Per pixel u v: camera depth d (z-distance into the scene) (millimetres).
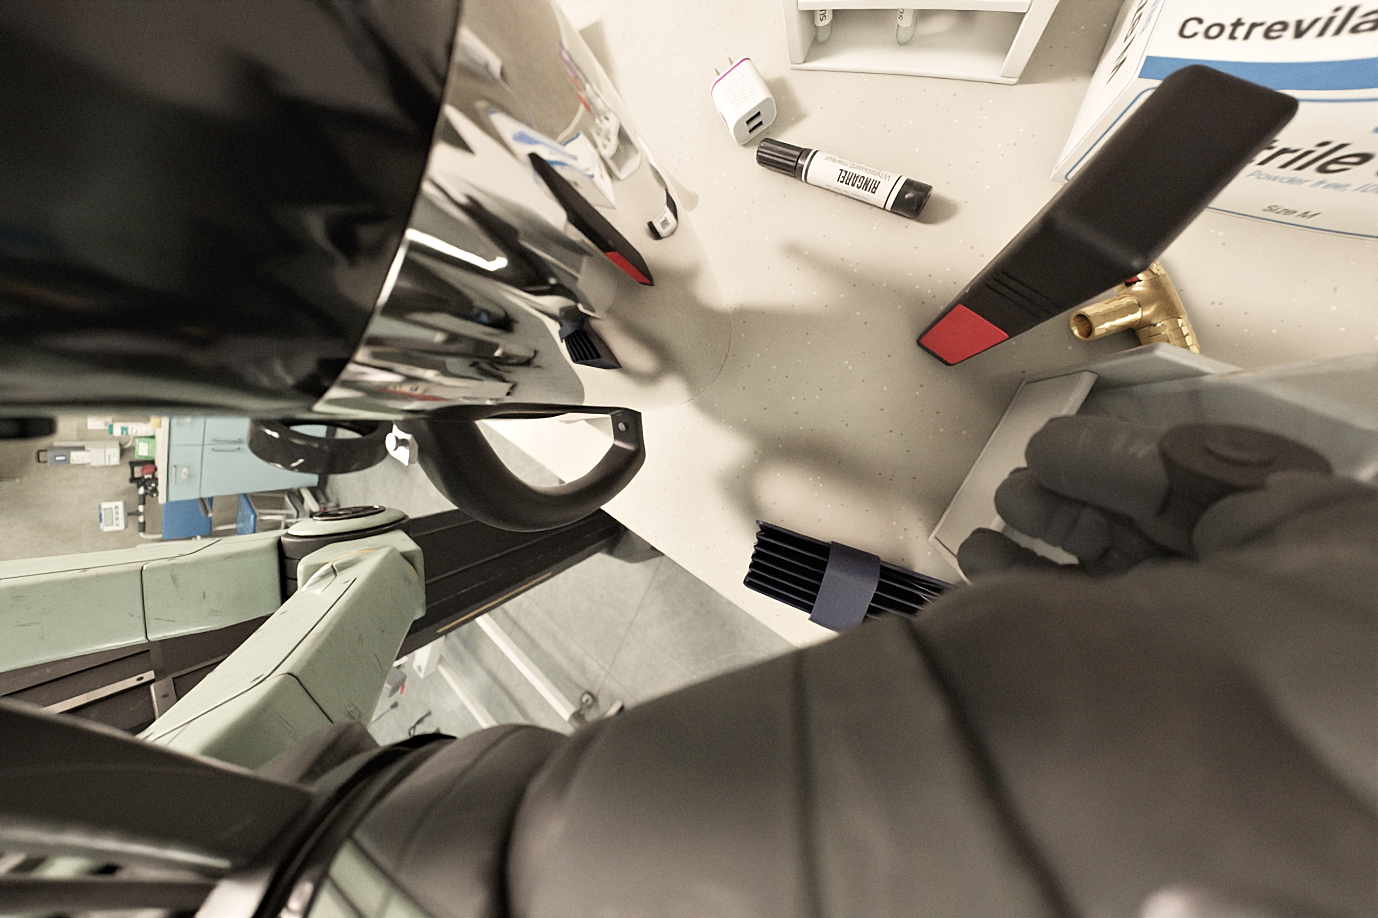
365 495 2431
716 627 1223
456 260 55
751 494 265
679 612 1289
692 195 211
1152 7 122
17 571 196
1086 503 70
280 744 104
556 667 1582
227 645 368
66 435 1748
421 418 90
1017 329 126
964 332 156
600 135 70
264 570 266
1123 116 133
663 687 1324
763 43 254
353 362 56
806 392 246
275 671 120
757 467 262
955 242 204
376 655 174
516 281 65
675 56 289
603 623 1452
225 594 246
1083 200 77
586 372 102
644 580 1357
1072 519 71
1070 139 169
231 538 284
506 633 1738
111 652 309
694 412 285
